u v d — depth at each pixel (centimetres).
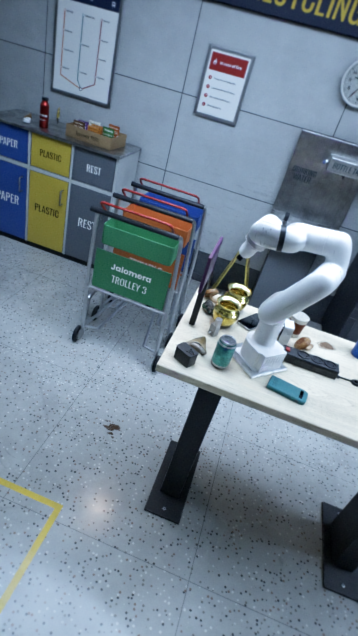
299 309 125.2
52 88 352.4
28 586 163.0
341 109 300.8
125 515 195.3
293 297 123.8
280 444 253.7
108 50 325.4
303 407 139.7
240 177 344.5
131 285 253.9
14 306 306.2
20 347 272.2
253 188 345.7
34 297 320.9
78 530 184.9
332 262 124.0
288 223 346.7
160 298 252.3
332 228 340.5
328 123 307.4
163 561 182.1
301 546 202.3
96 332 302.9
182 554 186.4
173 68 319.8
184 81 321.9
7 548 172.4
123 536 187.1
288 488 228.5
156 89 330.6
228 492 218.0
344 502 229.2
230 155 338.4
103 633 155.9
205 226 374.1
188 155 348.2
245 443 248.1
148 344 305.1
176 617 165.6
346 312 311.5
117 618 160.9
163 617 164.6
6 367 255.0
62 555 175.0
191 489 214.5
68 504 193.5
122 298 260.5
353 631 176.0
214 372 144.3
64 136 327.0
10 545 173.6
